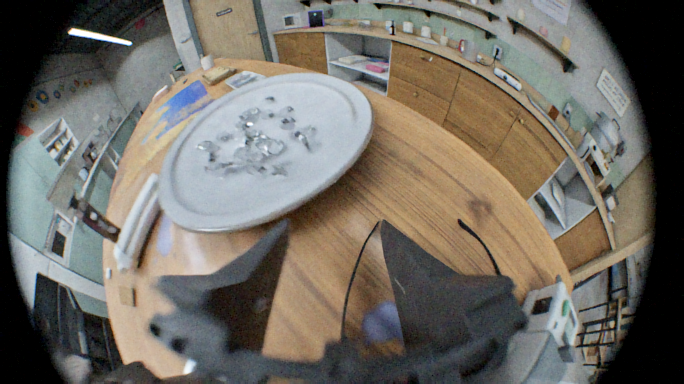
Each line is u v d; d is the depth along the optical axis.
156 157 0.257
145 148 0.298
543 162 0.512
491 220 0.146
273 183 0.163
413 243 0.085
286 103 0.247
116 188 0.238
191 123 0.210
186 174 0.175
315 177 0.137
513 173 0.787
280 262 0.095
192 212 0.130
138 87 2.174
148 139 0.326
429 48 0.731
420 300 0.063
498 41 0.484
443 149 0.200
